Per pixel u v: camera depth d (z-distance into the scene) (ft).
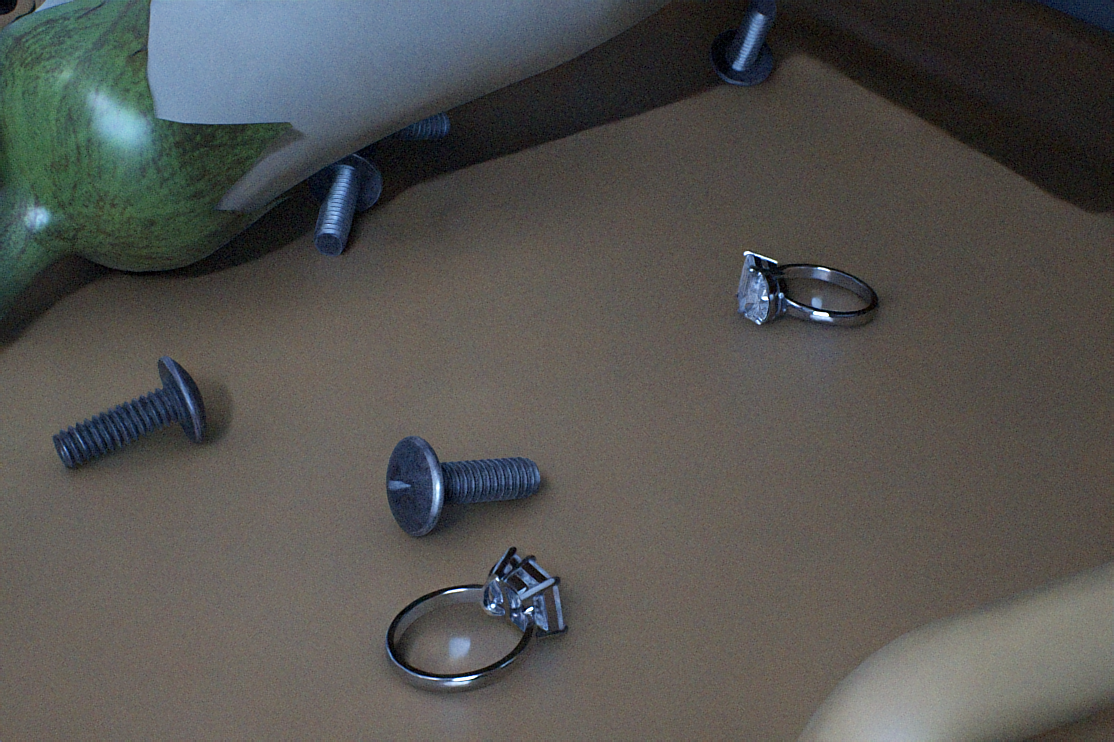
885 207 1.389
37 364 1.191
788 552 1.031
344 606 0.988
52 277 1.287
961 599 0.998
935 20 1.584
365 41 1.240
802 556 1.028
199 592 0.997
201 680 0.938
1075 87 1.472
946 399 1.165
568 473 1.094
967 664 0.616
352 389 1.169
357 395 1.163
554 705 0.924
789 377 1.186
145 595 0.994
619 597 0.996
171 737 0.903
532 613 0.953
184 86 1.197
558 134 1.493
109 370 1.185
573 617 0.982
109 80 1.182
